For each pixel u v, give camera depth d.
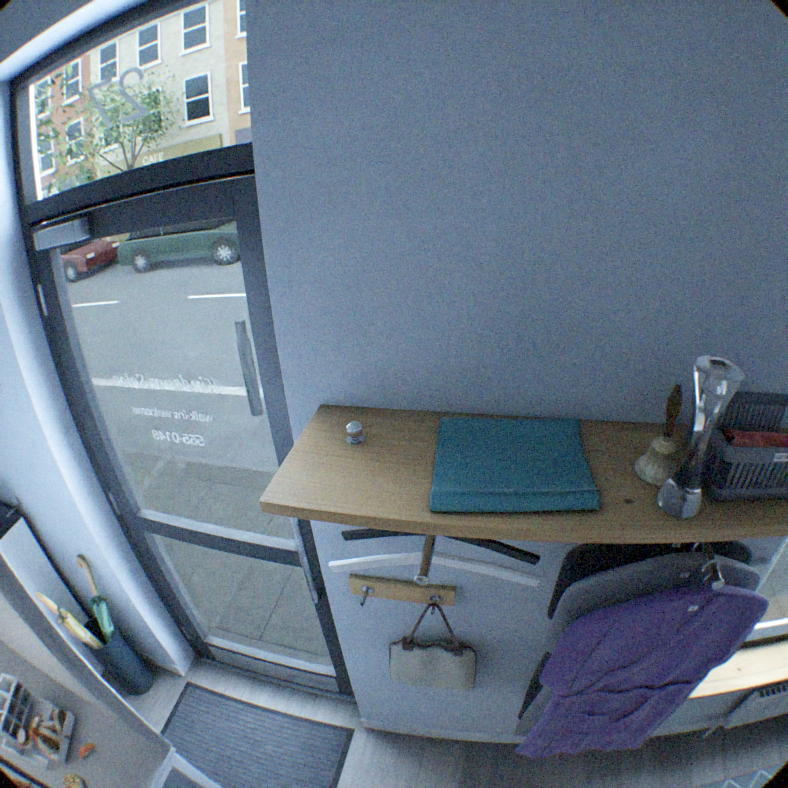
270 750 1.635
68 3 0.606
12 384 1.207
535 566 1.066
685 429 0.797
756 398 0.695
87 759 0.870
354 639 1.379
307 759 1.604
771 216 0.591
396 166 0.718
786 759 1.062
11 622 0.870
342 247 0.803
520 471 0.731
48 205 1.027
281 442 1.223
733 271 0.660
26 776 0.490
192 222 0.981
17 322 1.128
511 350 0.829
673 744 1.416
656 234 0.672
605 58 0.554
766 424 0.768
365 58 0.635
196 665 2.036
